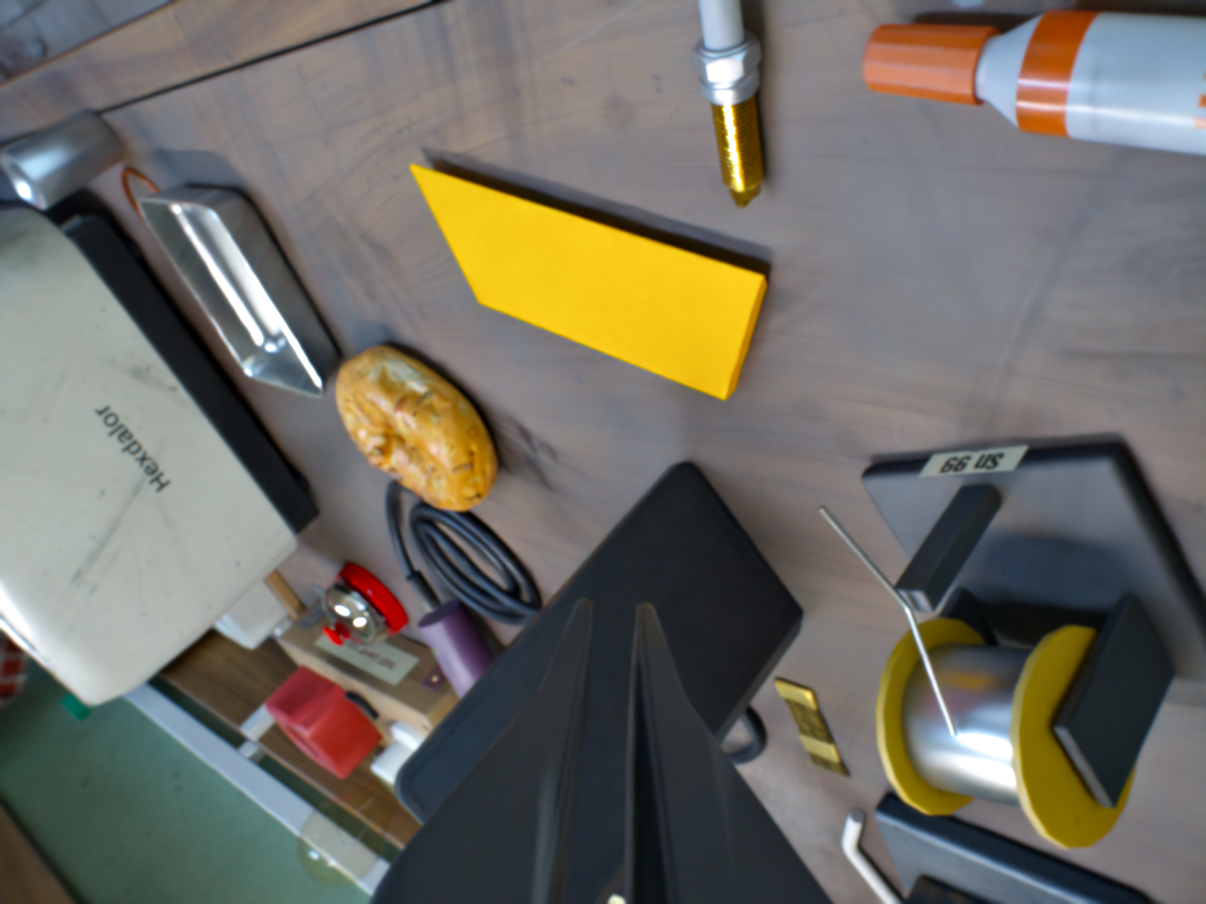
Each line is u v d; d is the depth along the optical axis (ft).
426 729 2.341
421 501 1.888
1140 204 0.682
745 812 0.452
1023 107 0.615
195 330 2.049
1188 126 0.565
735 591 1.238
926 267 0.825
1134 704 0.866
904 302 0.864
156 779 3.496
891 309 0.878
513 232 1.105
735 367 1.024
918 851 1.437
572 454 1.405
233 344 1.773
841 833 1.683
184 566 2.058
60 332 1.846
